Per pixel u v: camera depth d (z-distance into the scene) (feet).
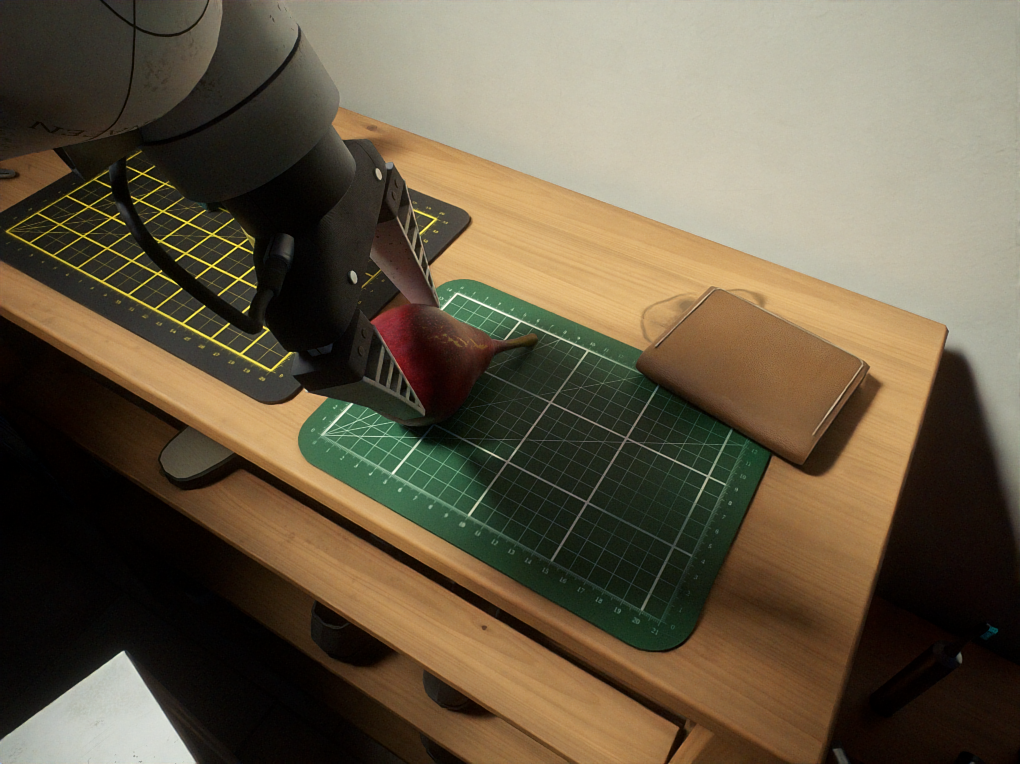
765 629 1.163
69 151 0.760
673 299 1.653
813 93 1.503
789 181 1.655
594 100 1.778
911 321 1.623
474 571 1.218
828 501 1.318
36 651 3.708
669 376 1.425
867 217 1.615
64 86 0.465
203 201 0.911
